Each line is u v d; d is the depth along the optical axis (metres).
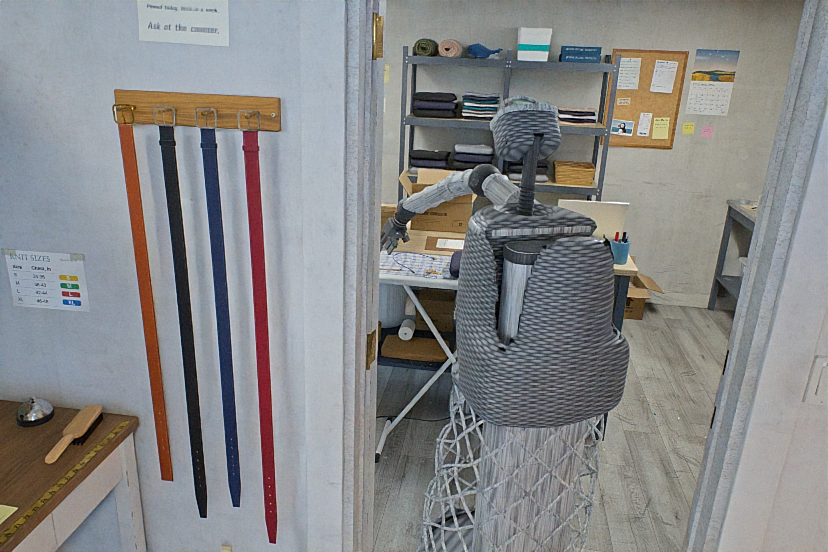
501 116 1.652
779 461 1.421
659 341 4.279
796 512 1.475
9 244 1.567
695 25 4.307
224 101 1.351
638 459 3.000
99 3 1.344
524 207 1.702
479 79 4.630
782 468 1.426
